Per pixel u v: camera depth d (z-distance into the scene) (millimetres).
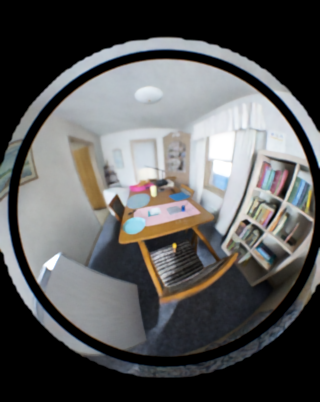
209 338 310
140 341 265
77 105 450
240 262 962
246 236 895
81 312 189
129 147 2342
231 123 771
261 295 506
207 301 681
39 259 315
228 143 1109
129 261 1199
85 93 333
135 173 2818
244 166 870
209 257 1194
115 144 2168
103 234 1689
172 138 2270
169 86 575
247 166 864
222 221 1478
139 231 769
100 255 1242
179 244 967
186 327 466
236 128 721
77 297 238
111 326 251
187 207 1132
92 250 1279
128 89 543
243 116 557
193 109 1130
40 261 319
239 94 446
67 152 838
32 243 289
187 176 2681
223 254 1195
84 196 1347
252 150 703
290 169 391
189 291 295
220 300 655
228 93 511
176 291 335
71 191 1006
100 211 2573
